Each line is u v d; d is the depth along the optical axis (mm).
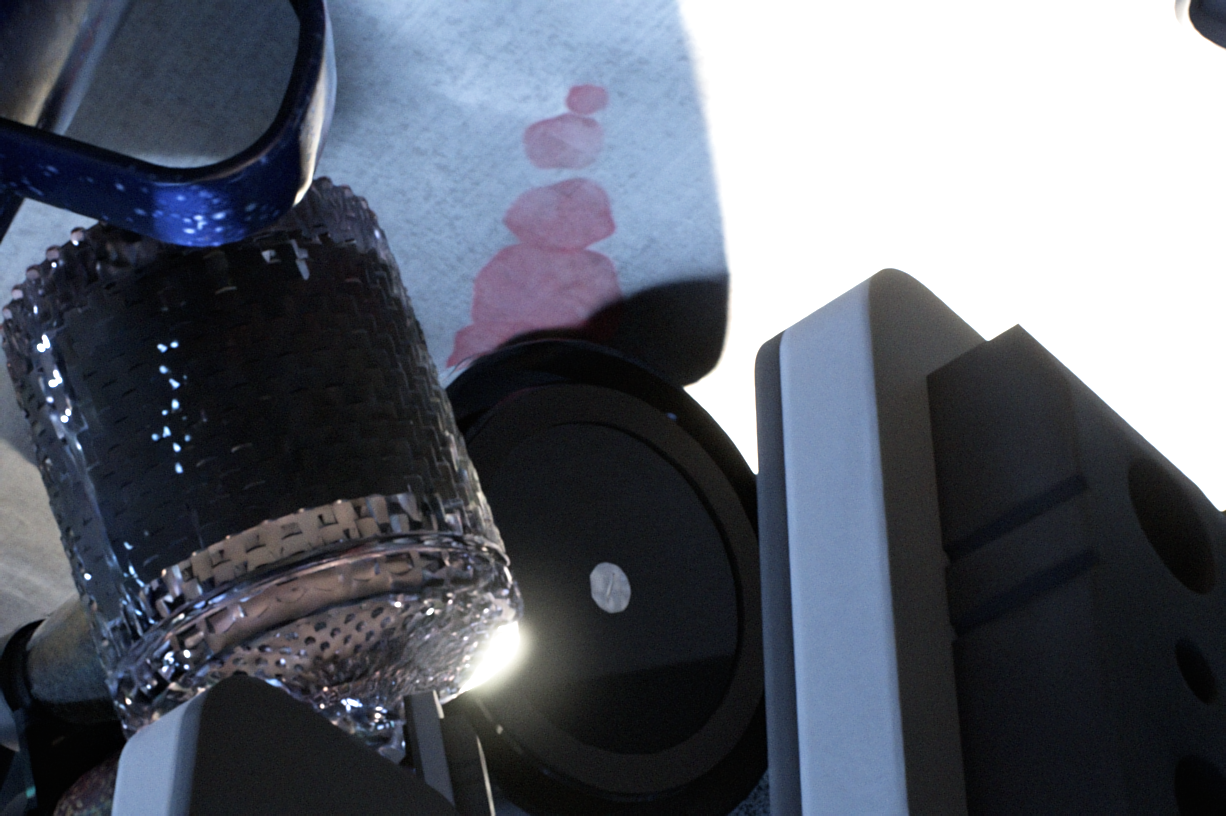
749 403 811
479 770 599
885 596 117
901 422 125
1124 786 108
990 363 126
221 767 151
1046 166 687
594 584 772
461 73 710
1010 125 677
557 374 797
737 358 792
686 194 731
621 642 773
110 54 738
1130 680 113
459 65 707
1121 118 665
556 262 772
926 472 124
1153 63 646
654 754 769
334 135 746
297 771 156
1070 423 120
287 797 154
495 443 761
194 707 153
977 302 742
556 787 765
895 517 120
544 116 717
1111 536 118
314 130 511
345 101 732
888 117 685
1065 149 679
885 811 111
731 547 803
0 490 973
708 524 801
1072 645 114
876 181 708
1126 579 117
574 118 714
